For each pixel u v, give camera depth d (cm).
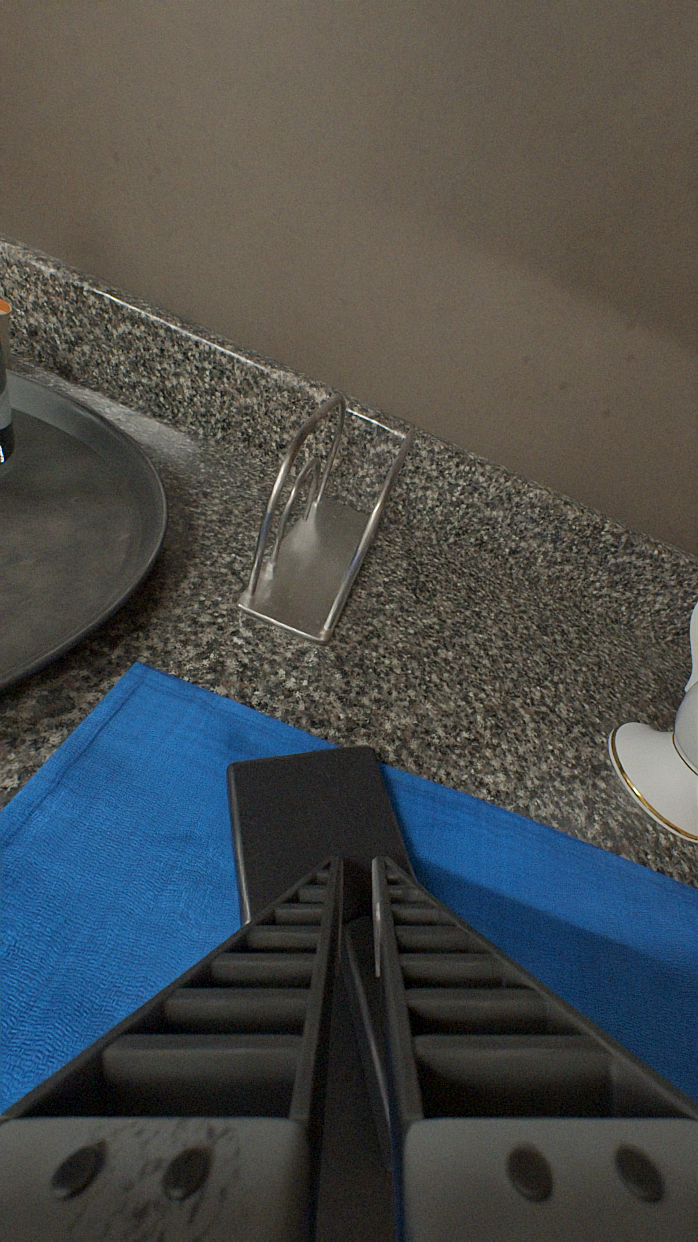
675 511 32.6
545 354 28.3
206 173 26.5
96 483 25.6
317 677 21.7
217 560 25.2
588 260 25.1
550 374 29.0
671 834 22.5
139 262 30.3
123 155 26.9
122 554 22.4
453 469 32.2
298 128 24.4
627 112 21.4
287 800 15.6
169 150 26.2
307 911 10.3
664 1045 15.4
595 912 17.9
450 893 16.5
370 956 12.2
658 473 31.2
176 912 13.3
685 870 21.2
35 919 12.2
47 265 30.0
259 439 34.2
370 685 22.6
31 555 20.4
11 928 11.9
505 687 26.1
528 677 27.5
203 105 24.7
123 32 23.6
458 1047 6.3
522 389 29.9
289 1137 5.0
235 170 26.1
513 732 23.7
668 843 22.0
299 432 19.9
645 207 23.3
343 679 22.2
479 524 34.4
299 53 22.6
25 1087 10.2
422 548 34.3
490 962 8.3
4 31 24.6
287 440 33.7
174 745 16.8
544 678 28.0
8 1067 10.3
